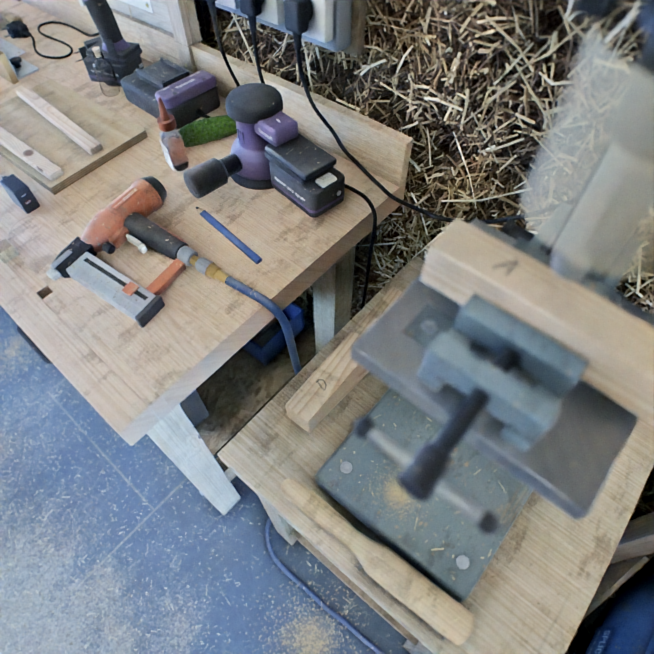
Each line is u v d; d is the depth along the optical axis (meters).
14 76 1.029
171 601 1.219
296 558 1.283
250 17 0.710
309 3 0.640
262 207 0.793
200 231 0.762
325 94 0.870
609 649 0.943
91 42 1.046
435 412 0.372
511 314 0.361
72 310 0.674
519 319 0.352
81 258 0.682
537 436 0.320
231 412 1.283
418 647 0.979
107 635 1.170
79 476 1.404
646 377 0.311
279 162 0.728
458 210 0.821
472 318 0.356
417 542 0.611
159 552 1.288
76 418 1.511
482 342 0.367
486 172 0.756
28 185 0.832
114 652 1.149
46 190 0.823
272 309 0.674
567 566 0.627
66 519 1.333
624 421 0.356
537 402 0.316
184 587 1.239
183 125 0.915
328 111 0.813
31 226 0.771
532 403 0.315
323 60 0.852
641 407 0.331
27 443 1.461
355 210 0.789
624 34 0.498
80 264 0.677
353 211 0.788
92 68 1.001
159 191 0.752
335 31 0.675
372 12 0.708
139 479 1.402
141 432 0.609
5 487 1.381
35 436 1.474
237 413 1.282
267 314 0.703
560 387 0.339
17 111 0.941
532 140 0.649
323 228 0.765
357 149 0.828
